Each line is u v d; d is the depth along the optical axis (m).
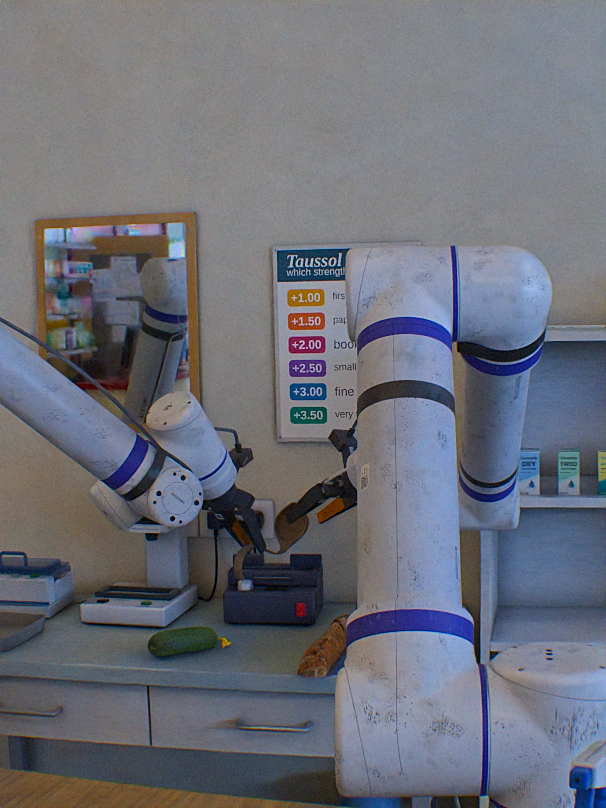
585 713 1.419
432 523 1.572
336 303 2.733
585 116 2.604
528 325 1.750
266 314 2.776
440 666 1.474
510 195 2.650
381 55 2.678
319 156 2.724
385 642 1.490
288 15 2.711
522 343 1.784
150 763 2.923
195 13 2.752
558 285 2.646
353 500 2.487
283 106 2.730
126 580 2.894
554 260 2.643
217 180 2.773
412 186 2.690
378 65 2.682
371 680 1.476
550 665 1.458
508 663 1.473
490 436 1.997
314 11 2.699
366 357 1.708
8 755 2.998
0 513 2.945
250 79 2.740
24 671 2.363
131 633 2.556
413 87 2.671
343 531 2.782
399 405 1.644
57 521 2.917
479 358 1.825
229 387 2.807
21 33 2.837
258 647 2.441
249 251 2.772
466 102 2.651
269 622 2.597
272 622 2.596
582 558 2.673
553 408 2.659
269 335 2.779
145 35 2.779
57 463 2.904
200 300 2.804
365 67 2.688
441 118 2.665
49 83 2.833
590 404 2.643
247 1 2.726
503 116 2.638
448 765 1.431
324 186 2.727
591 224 2.621
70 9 2.809
